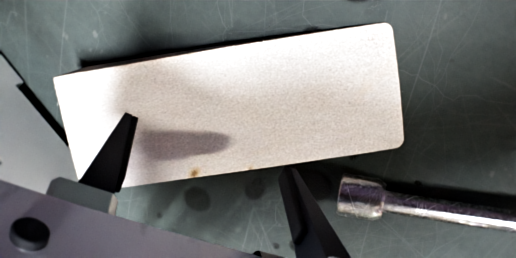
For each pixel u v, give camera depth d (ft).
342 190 0.599
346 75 0.595
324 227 0.453
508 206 0.606
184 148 0.621
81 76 0.604
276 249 0.692
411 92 0.599
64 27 0.678
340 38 0.586
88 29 0.671
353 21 0.593
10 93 0.674
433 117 0.600
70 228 0.267
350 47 0.588
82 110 0.614
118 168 0.396
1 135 0.615
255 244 0.697
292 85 0.600
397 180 0.630
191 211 0.706
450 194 0.619
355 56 0.590
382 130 0.608
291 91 0.601
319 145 0.614
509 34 0.557
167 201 0.711
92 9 0.662
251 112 0.608
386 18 0.584
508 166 0.594
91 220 0.280
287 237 0.683
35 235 0.244
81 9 0.666
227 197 0.688
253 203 0.681
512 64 0.564
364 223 0.654
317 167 0.649
